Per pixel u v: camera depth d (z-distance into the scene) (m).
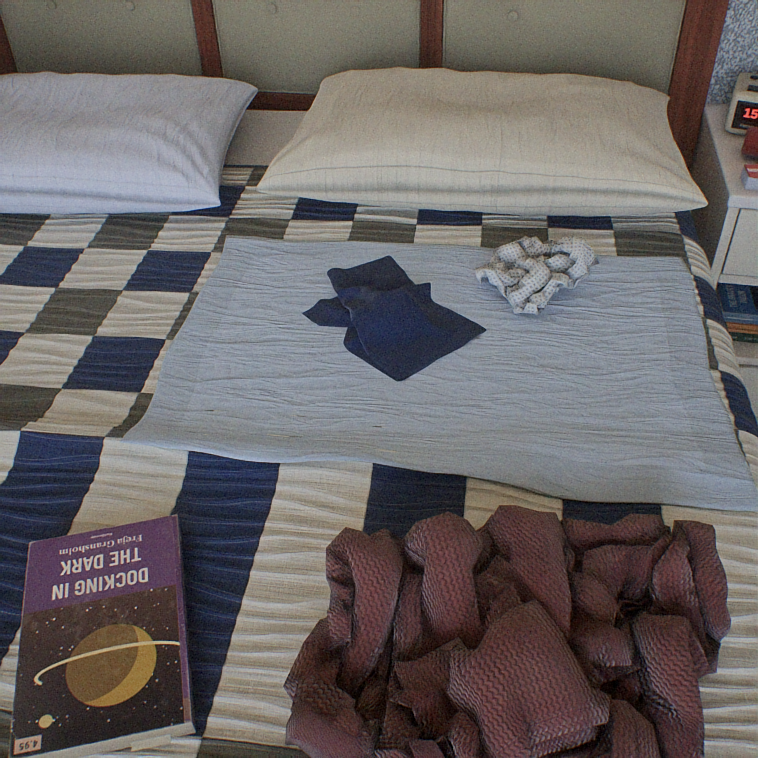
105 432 0.923
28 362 1.054
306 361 1.035
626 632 0.682
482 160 1.208
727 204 1.327
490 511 0.844
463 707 0.621
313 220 1.307
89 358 1.059
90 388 1.009
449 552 0.693
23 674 0.696
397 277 1.155
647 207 1.190
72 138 1.283
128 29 1.696
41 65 1.791
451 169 1.218
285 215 1.322
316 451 0.888
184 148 1.277
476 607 0.675
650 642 0.650
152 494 0.875
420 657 0.681
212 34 1.672
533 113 1.257
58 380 1.028
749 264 1.400
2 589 0.791
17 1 1.699
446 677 0.651
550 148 1.201
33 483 0.891
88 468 0.905
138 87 1.460
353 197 1.268
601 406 0.956
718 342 1.047
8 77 1.479
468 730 0.593
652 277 1.152
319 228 1.282
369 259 1.208
